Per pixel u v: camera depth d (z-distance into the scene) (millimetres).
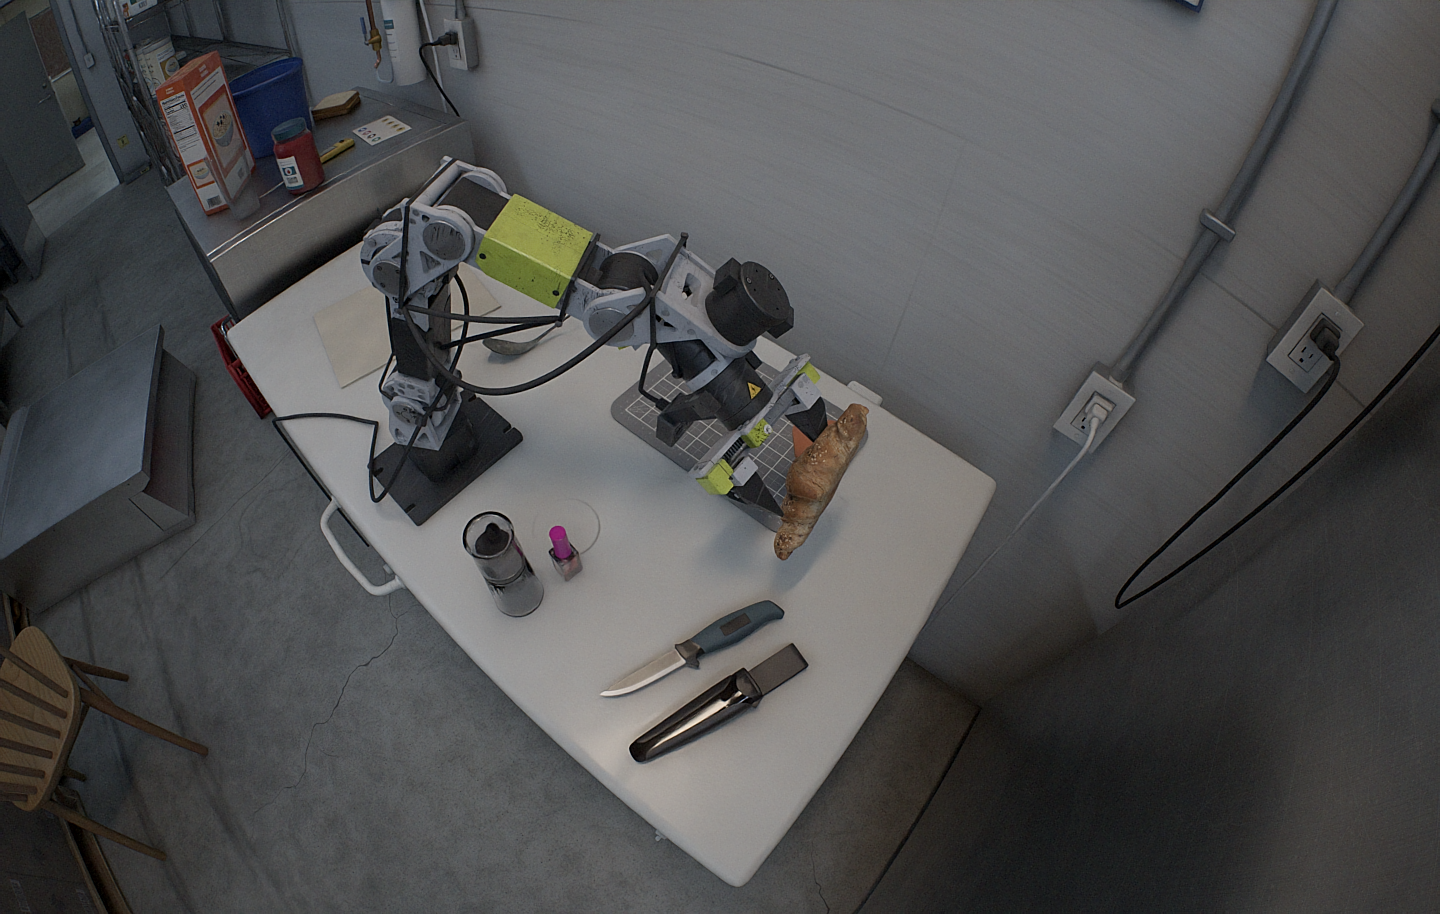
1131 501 744
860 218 785
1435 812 117
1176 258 513
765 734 551
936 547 689
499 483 707
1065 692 863
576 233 463
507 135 1164
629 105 906
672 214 1021
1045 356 719
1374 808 173
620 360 842
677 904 1077
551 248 439
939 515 717
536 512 687
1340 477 400
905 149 670
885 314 865
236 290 870
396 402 584
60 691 724
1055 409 757
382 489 689
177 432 1613
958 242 707
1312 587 381
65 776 928
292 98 992
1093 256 589
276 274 930
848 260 846
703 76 781
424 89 1242
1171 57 384
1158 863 371
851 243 823
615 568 652
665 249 481
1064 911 447
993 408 834
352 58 1360
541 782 1225
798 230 870
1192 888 304
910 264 780
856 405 534
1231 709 417
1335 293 371
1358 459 376
